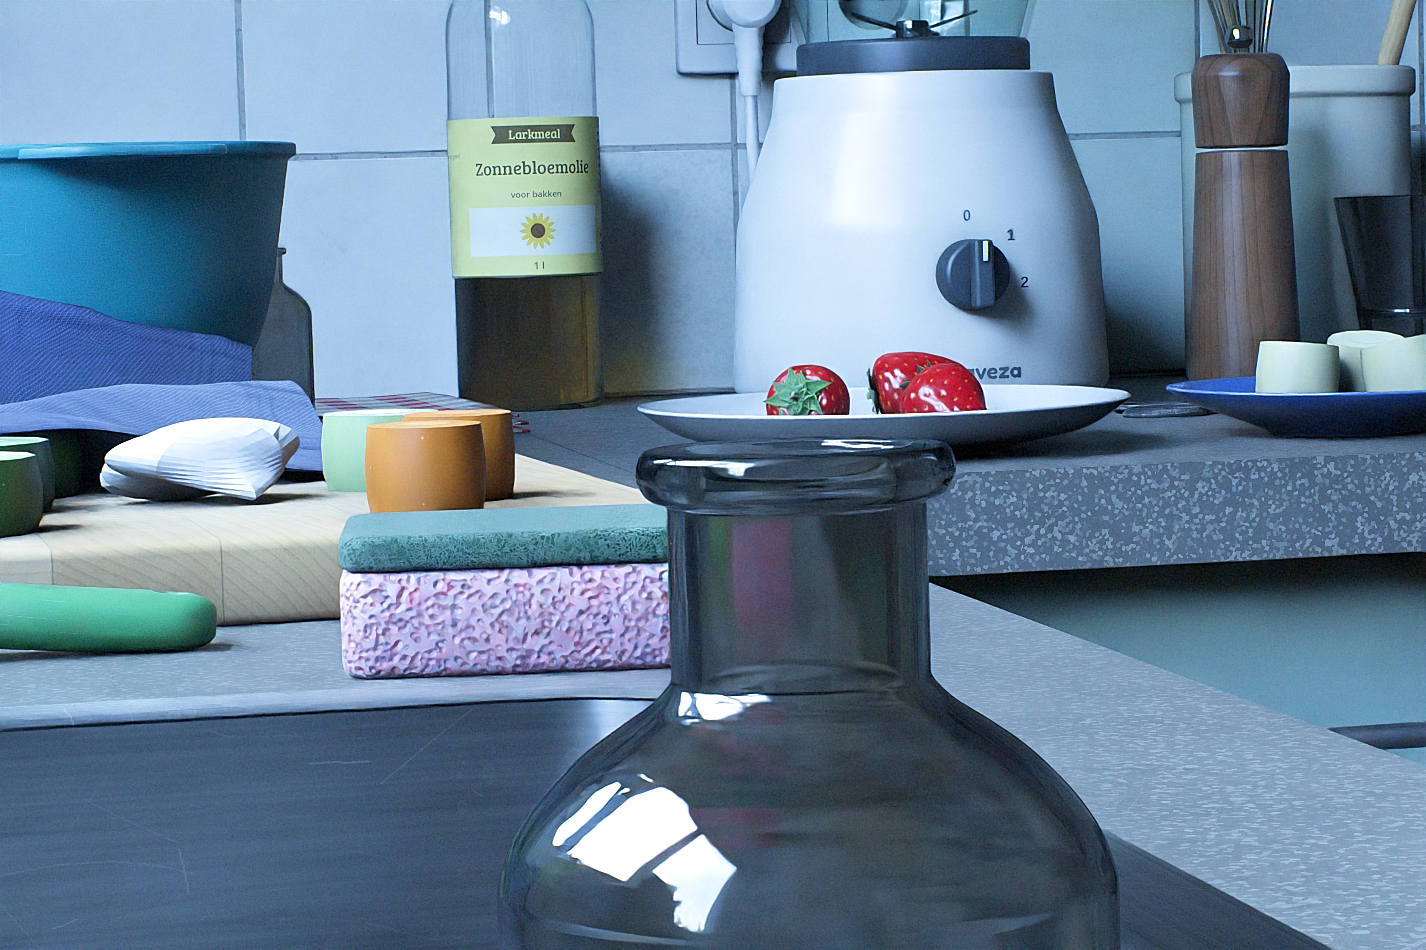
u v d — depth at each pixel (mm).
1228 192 1777
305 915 762
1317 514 1393
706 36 1944
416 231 1928
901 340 1672
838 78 1696
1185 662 1428
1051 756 677
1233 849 577
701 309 1963
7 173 1338
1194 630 1428
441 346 1935
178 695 798
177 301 1378
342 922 763
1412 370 1487
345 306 1924
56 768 751
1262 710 728
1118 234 2008
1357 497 1396
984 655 826
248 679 822
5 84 1880
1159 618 1425
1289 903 533
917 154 1678
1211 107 1778
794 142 1710
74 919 752
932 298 1670
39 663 862
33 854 750
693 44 1943
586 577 814
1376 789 630
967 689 771
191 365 1381
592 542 813
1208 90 1778
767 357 1710
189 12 1897
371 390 1929
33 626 864
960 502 1364
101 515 1012
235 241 1398
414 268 1930
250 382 1290
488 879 770
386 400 1812
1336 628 1440
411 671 813
